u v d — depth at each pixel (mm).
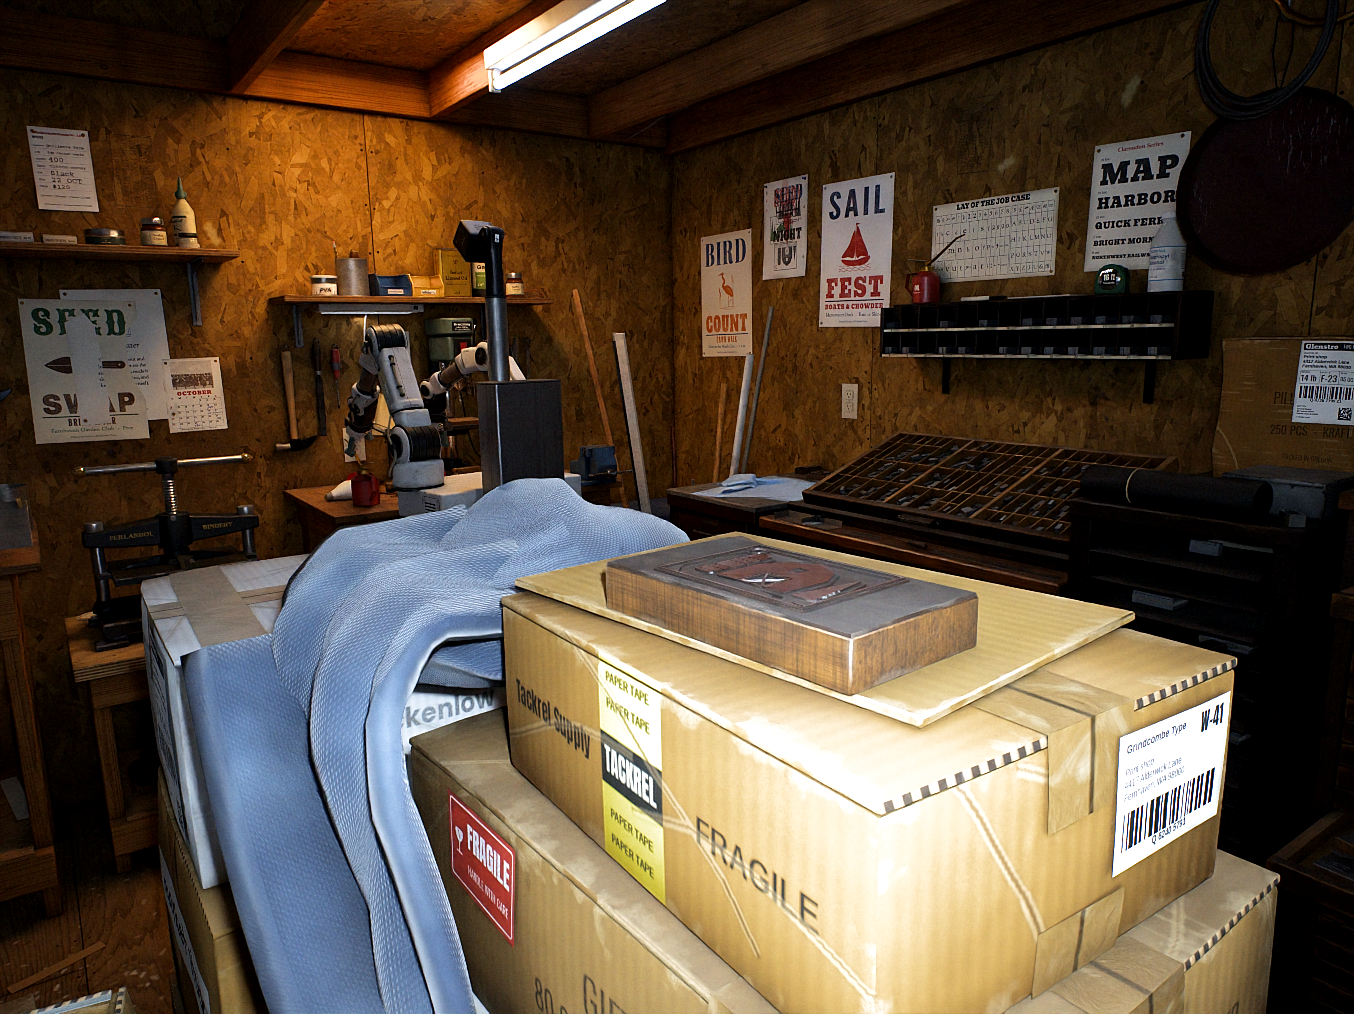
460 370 2663
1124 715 305
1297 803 1636
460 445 3299
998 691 317
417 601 496
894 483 2414
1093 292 2292
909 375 2797
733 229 3383
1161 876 338
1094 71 2222
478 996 480
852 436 3022
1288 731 1513
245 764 493
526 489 644
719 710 306
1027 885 286
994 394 2561
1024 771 278
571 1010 387
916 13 2147
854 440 3017
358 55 2817
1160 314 2077
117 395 2661
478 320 3271
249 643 530
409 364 2266
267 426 2912
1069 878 298
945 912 266
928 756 270
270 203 2824
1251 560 1620
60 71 2455
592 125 3345
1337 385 1668
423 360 3175
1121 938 330
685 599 364
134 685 2322
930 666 329
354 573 545
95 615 2567
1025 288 2443
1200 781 339
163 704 711
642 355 3697
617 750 366
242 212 2783
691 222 3582
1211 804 347
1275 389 1748
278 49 2303
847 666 301
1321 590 1557
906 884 254
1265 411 1766
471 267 3160
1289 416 1734
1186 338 2018
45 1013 481
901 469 2480
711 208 3471
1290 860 1387
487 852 439
